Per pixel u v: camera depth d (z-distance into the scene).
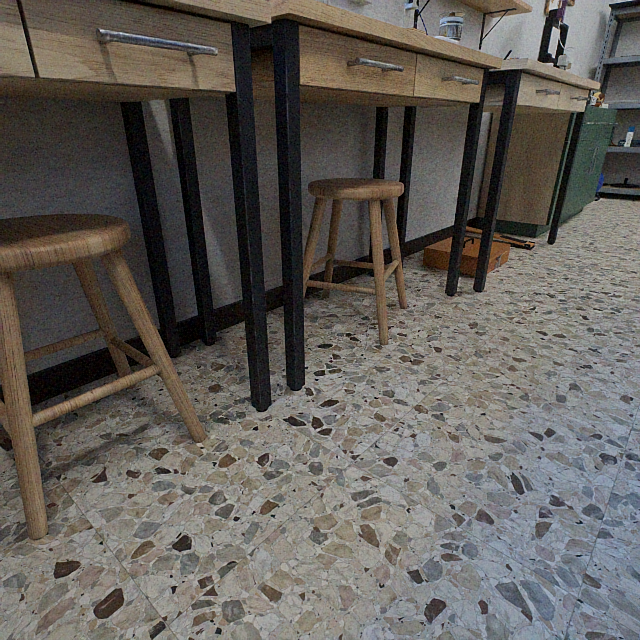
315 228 1.268
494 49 2.292
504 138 1.450
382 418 0.959
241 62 0.686
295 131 0.812
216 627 0.557
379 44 0.925
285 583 0.611
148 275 1.147
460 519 0.711
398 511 0.726
